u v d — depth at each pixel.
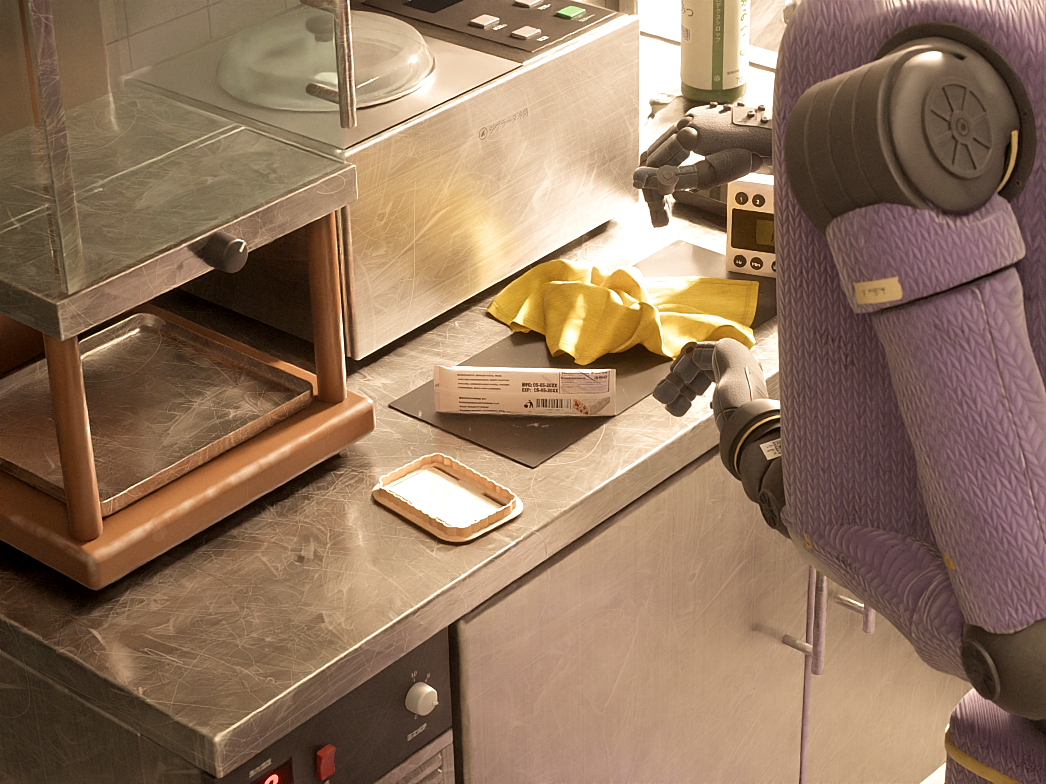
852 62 1.445
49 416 1.868
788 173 1.373
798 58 1.477
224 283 2.083
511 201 2.107
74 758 1.721
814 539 1.612
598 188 2.207
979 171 1.338
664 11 2.739
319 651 1.665
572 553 1.846
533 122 2.096
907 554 1.533
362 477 1.867
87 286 1.617
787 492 1.630
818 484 1.591
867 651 2.311
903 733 2.438
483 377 1.925
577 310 2.035
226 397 1.889
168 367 1.934
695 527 1.979
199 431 1.843
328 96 1.705
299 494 1.847
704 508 1.980
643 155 1.825
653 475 1.901
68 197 1.572
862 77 1.344
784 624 2.158
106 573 1.709
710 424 1.945
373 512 1.822
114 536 1.718
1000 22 1.364
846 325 1.515
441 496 1.834
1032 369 1.365
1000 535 1.368
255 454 1.815
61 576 1.754
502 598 1.791
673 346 2.027
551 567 1.829
